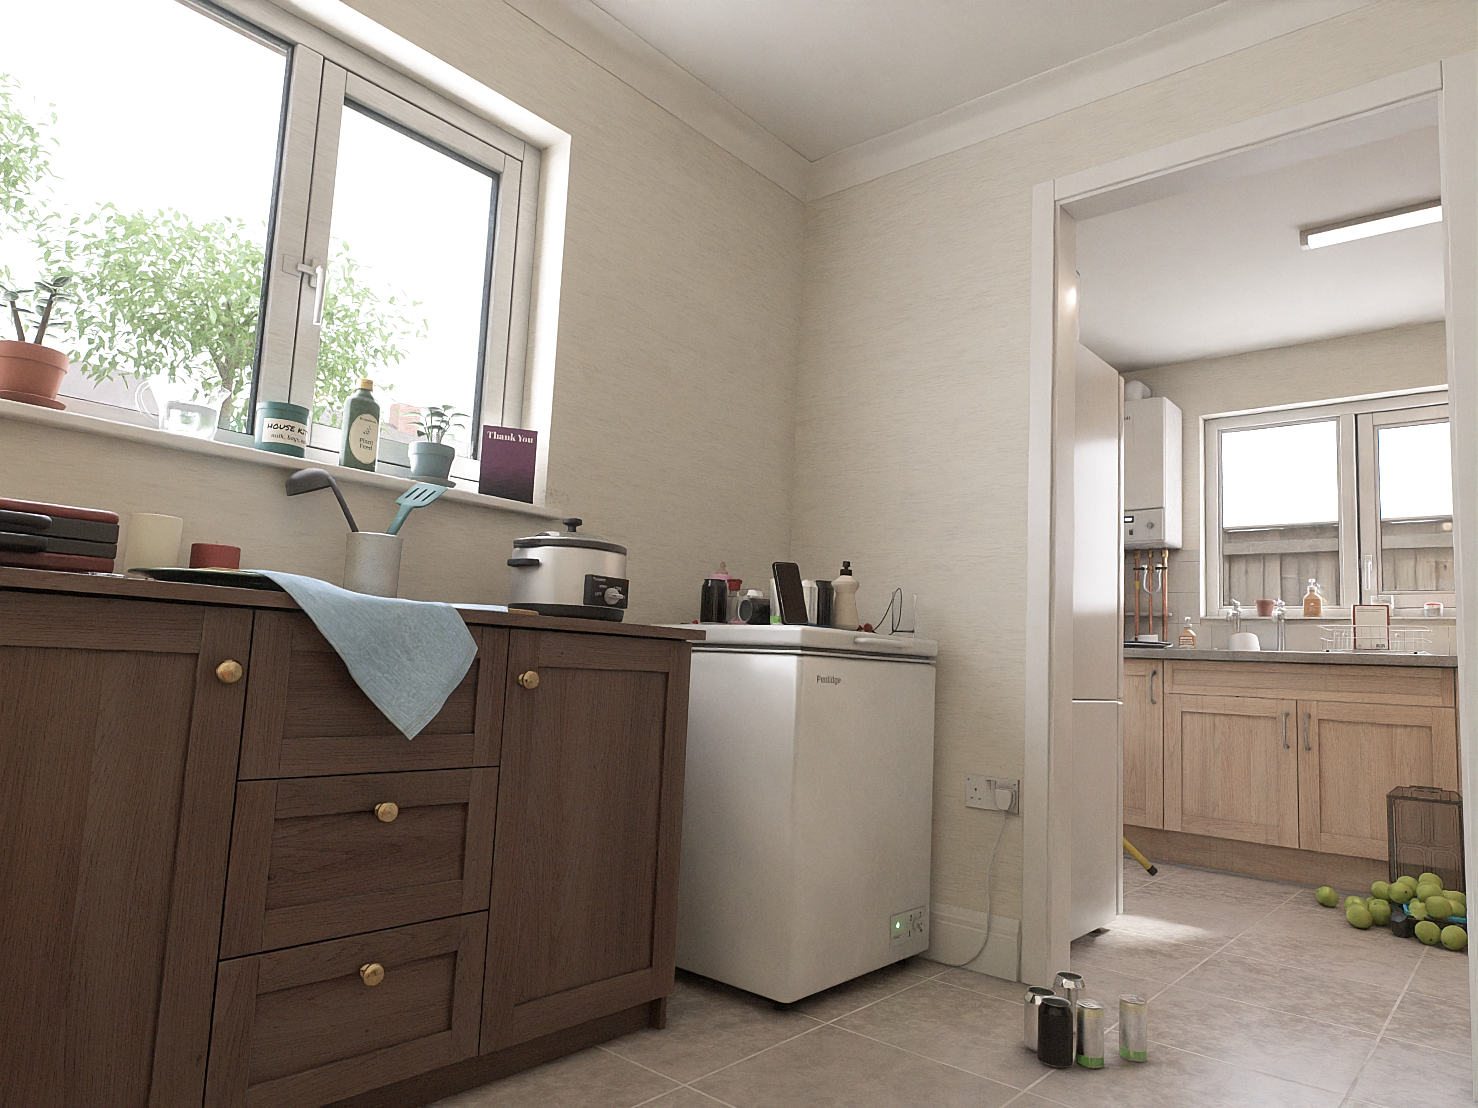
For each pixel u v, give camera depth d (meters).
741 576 2.811
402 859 1.504
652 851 1.918
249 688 1.329
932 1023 2.042
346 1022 1.426
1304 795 3.668
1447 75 1.981
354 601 1.423
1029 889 2.359
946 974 2.384
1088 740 2.758
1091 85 2.496
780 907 2.049
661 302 2.595
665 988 1.921
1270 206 3.156
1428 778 3.430
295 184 1.954
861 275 2.938
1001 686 2.484
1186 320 4.167
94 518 1.287
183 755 1.270
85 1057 1.174
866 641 2.225
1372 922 3.156
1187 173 2.349
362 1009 1.446
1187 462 4.646
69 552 1.265
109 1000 1.195
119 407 1.713
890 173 2.909
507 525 2.184
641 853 1.895
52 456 1.522
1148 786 4.043
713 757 2.223
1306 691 3.704
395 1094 1.525
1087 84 2.501
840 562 2.865
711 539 2.716
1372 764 3.544
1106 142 2.468
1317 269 3.606
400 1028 1.491
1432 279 3.644
